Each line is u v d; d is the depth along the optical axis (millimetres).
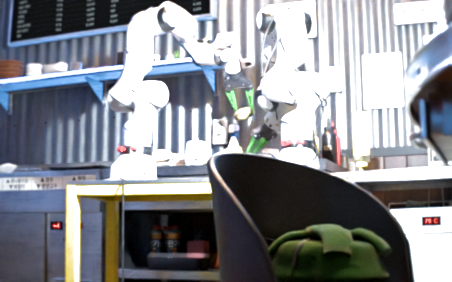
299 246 1292
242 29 3716
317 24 3560
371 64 3425
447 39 645
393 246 1468
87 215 3206
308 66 3551
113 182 2540
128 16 3892
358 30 3492
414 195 3269
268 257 1181
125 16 3899
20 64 4060
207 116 3708
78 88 4024
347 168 3254
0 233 3350
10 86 4054
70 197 2575
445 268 2742
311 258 1264
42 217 3271
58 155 4011
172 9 2829
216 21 3769
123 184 2491
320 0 3574
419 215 2815
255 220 1507
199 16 3734
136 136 2692
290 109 3046
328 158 3041
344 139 3442
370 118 3399
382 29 3437
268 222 1525
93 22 3972
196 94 3756
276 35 2810
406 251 1435
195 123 3732
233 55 3188
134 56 2741
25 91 4151
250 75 3657
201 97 3743
